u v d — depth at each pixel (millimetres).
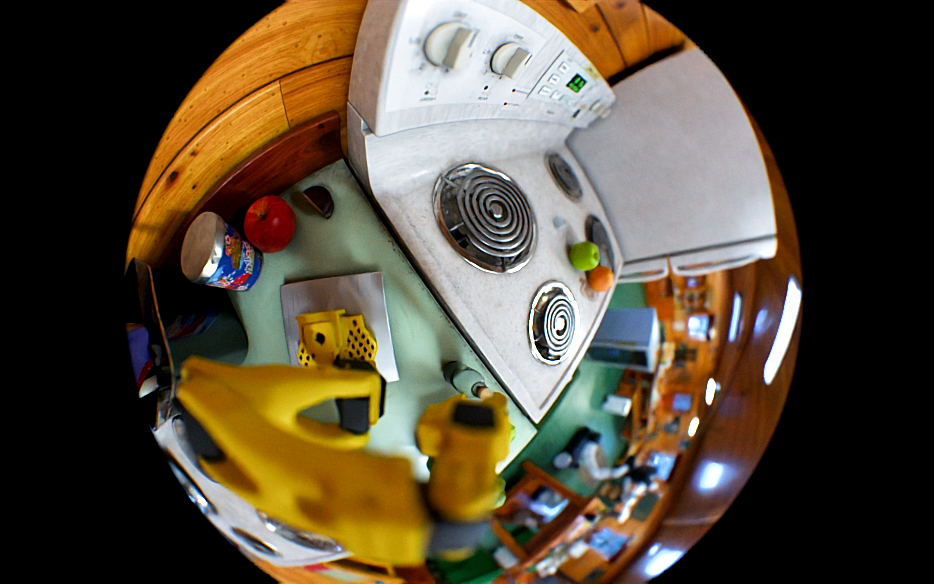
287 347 192
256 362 162
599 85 191
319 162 205
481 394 206
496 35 68
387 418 246
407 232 271
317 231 222
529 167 422
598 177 557
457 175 334
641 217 507
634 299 3081
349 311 224
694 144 162
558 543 532
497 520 981
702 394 2422
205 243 65
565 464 1551
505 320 343
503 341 338
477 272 325
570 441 1858
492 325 330
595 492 2724
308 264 215
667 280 3165
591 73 147
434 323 293
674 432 2490
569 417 1825
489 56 98
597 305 508
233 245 106
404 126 154
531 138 401
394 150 209
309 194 195
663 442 2606
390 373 240
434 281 285
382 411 157
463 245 387
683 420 2521
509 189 358
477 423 79
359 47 58
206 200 64
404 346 270
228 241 96
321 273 224
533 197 411
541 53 100
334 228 234
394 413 251
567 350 421
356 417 109
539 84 166
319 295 207
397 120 140
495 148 356
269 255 185
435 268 287
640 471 872
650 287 3406
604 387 2264
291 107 92
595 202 590
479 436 68
